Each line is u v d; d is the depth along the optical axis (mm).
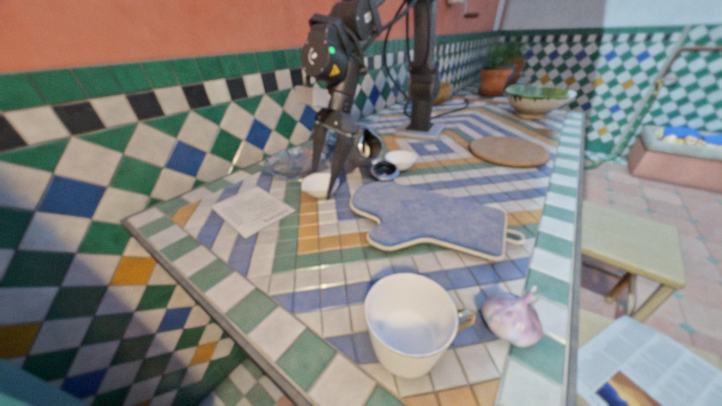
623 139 2290
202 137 597
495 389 240
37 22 371
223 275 364
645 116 2140
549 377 247
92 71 425
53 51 391
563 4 2108
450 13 1451
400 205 456
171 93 522
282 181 590
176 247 416
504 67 1874
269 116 721
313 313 310
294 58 726
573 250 386
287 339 285
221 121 620
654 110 2094
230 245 415
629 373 517
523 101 869
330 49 369
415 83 751
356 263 374
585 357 544
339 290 336
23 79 374
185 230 455
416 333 280
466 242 374
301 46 739
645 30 1925
